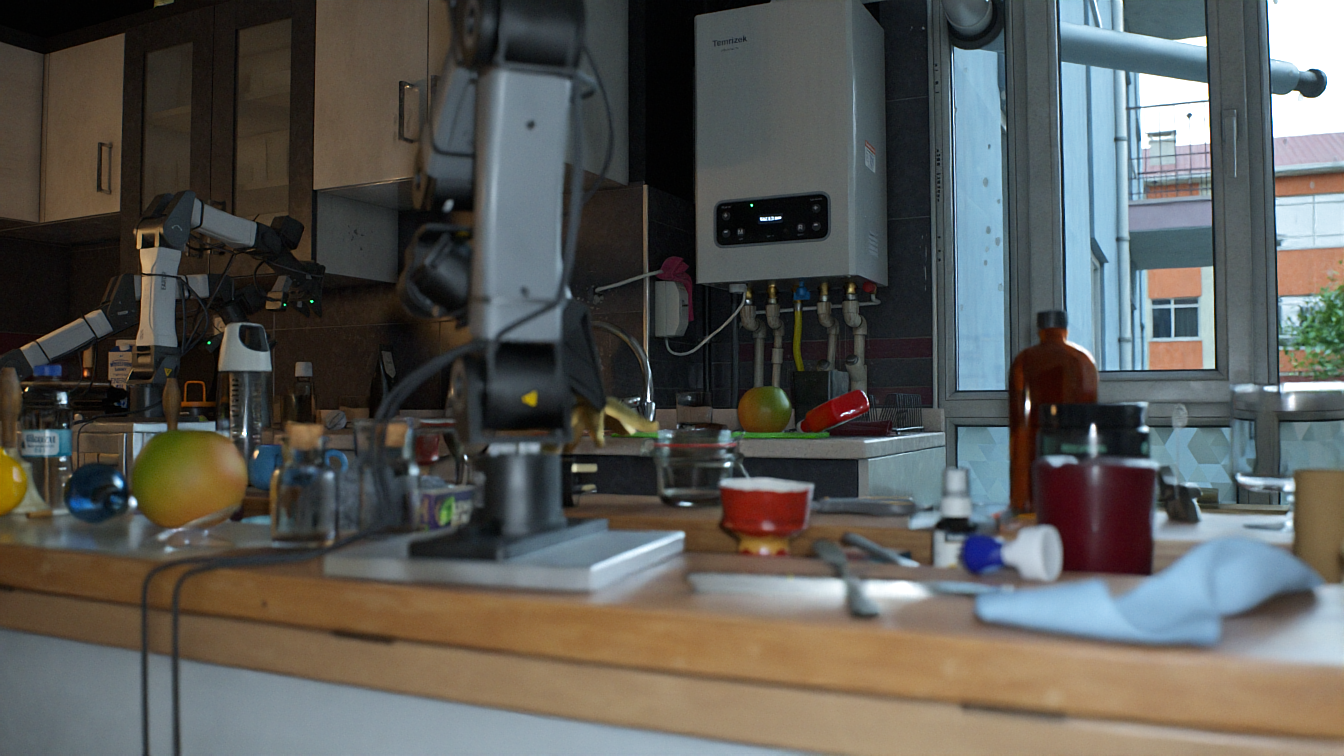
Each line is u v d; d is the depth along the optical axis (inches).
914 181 102.03
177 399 60.74
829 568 30.13
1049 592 21.29
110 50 118.03
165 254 82.37
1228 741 18.83
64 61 121.71
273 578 29.03
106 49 118.35
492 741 27.05
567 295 40.88
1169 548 35.79
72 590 32.83
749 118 96.81
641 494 75.67
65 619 32.98
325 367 119.57
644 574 29.24
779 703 22.59
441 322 112.55
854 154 93.08
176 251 83.29
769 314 102.65
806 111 94.44
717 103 98.21
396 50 99.67
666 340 103.95
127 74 116.61
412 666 26.87
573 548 29.95
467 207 39.46
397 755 28.39
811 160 94.18
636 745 25.25
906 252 102.28
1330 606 23.39
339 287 118.74
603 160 98.91
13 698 35.87
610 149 37.62
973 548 28.43
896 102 102.88
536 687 25.24
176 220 82.74
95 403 116.35
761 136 96.27
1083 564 31.15
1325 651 19.12
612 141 37.44
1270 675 18.55
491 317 30.48
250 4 108.32
